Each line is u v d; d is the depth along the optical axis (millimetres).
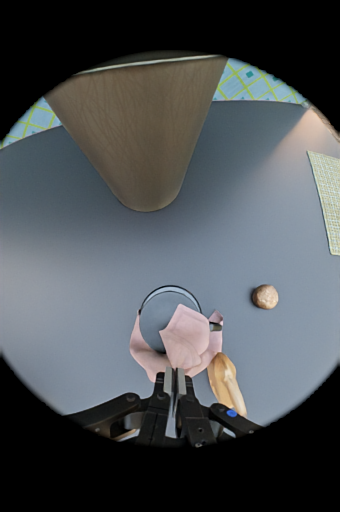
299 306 345
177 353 151
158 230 397
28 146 488
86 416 72
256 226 400
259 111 532
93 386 300
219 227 399
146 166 260
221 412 90
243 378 306
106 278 364
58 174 447
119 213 410
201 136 487
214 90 189
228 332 332
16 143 497
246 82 486
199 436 66
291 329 332
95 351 320
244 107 536
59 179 442
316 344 321
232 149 472
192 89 163
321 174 450
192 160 458
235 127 502
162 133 207
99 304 348
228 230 397
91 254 379
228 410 92
